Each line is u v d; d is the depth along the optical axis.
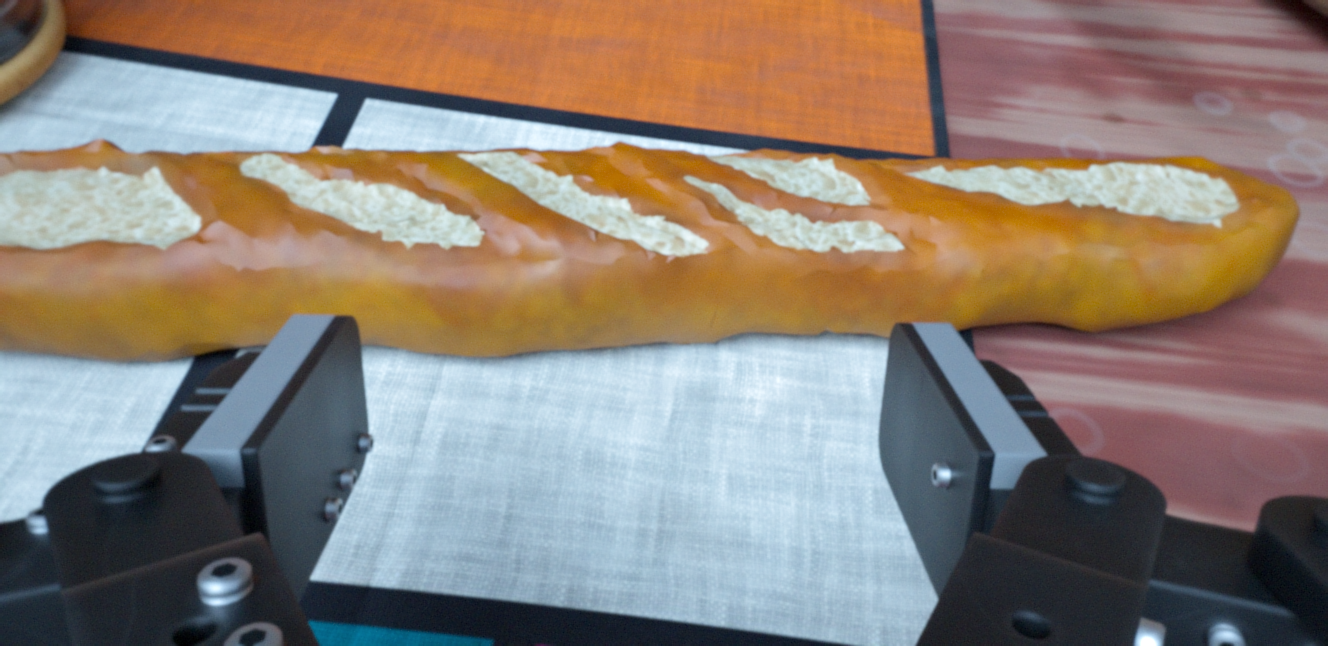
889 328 0.192
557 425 0.182
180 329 0.175
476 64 0.251
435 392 0.185
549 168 0.191
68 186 0.181
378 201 0.180
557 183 0.188
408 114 0.236
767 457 0.181
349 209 0.179
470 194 0.180
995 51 0.278
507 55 0.255
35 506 0.165
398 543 0.165
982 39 0.282
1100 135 0.257
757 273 0.182
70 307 0.168
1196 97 0.270
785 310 0.186
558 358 0.192
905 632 0.162
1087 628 0.072
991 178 0.200
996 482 0.106
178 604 0.071
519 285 0.175
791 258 0.181
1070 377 0.203
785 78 0.259
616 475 0.176
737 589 0.164
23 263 0.167
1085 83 0.271
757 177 0.193
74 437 0.173
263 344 0.182
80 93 0.230
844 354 0.199
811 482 0.179
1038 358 0.206
